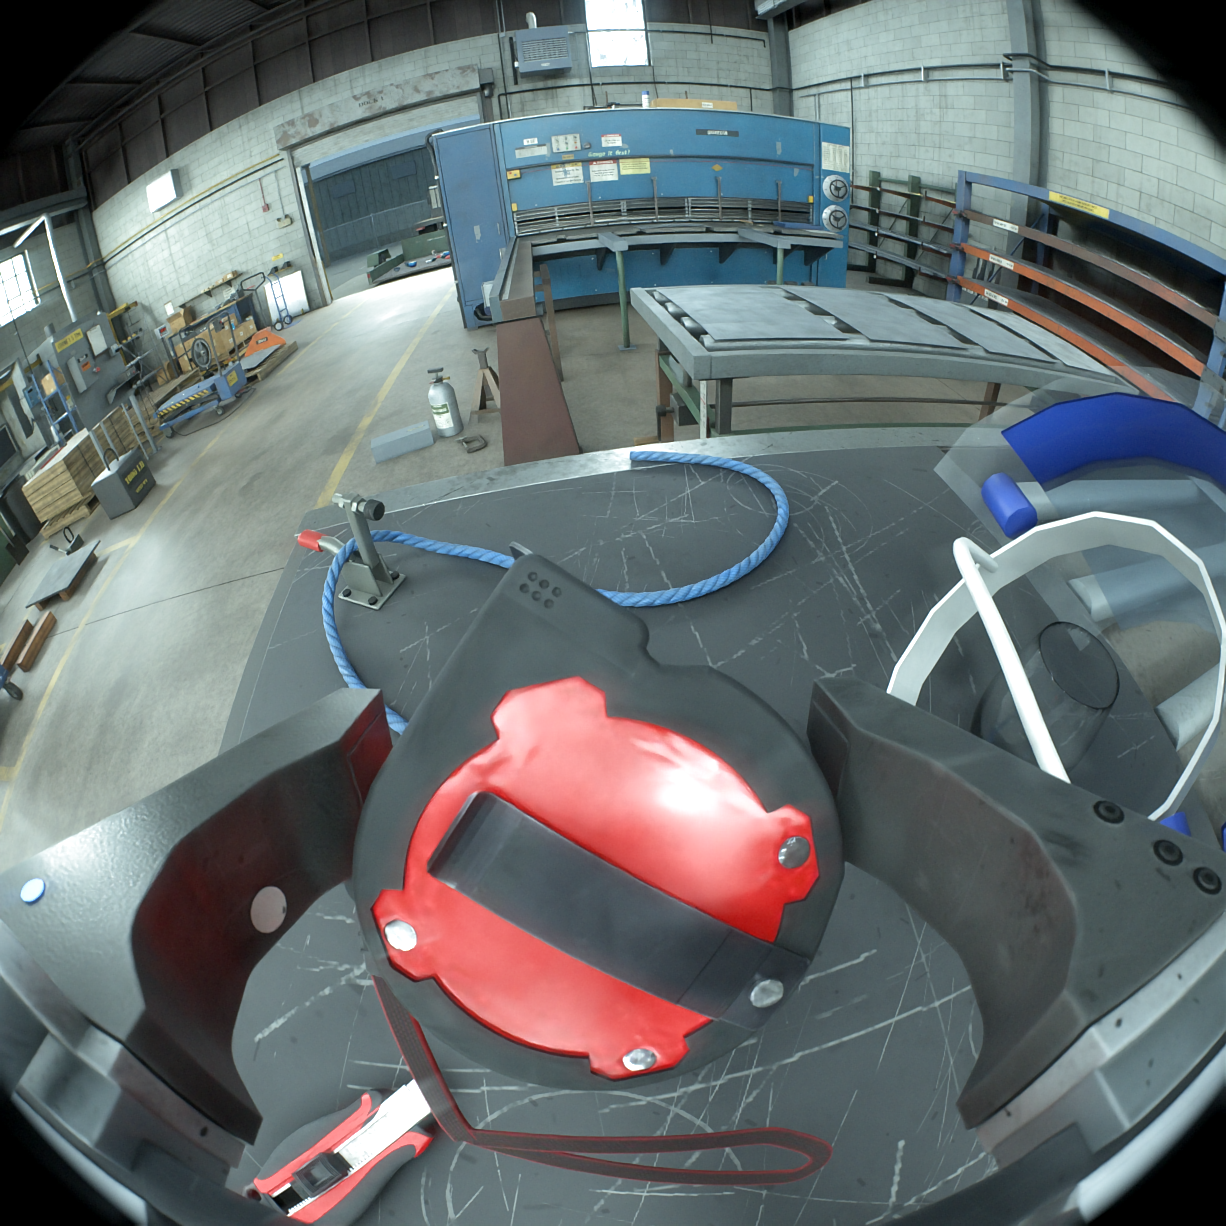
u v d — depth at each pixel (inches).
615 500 20.27
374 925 2.68
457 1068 7.69
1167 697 13.97
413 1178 5.64
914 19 97.06
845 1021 7.78
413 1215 4.90
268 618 17.90
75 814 47.23
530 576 3.13
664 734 3.05
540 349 75.67
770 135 127.76
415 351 164.35
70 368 94.79
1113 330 106.75
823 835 2.95
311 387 157.24
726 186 144.85
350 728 3.09
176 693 63.58
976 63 89.13
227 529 95.22
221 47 121.30
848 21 135.87
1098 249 95.65
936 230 181.22
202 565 86.97
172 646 71.11
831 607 15.58
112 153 147.18
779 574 16.75
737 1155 6.04
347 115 205.22
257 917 2.20
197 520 101.29
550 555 18.30
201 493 111.90
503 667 3.02
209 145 189.61
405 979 2.63
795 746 3.04
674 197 148.66
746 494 19.97
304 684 15.12
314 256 291.91
